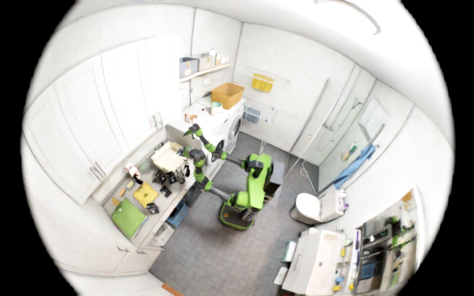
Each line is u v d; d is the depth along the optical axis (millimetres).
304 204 1780
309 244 1203
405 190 489
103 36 348
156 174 1146
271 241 1734
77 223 234
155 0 453
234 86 2043
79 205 375
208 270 1301
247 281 1245
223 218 1682
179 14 794
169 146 1507
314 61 1766
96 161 518
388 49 258
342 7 212
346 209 1362
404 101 647
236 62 2378
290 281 973
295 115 2566
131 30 526
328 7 271
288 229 1897
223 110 1810
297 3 436
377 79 1262
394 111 864
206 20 1136
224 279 1236
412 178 433
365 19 179
